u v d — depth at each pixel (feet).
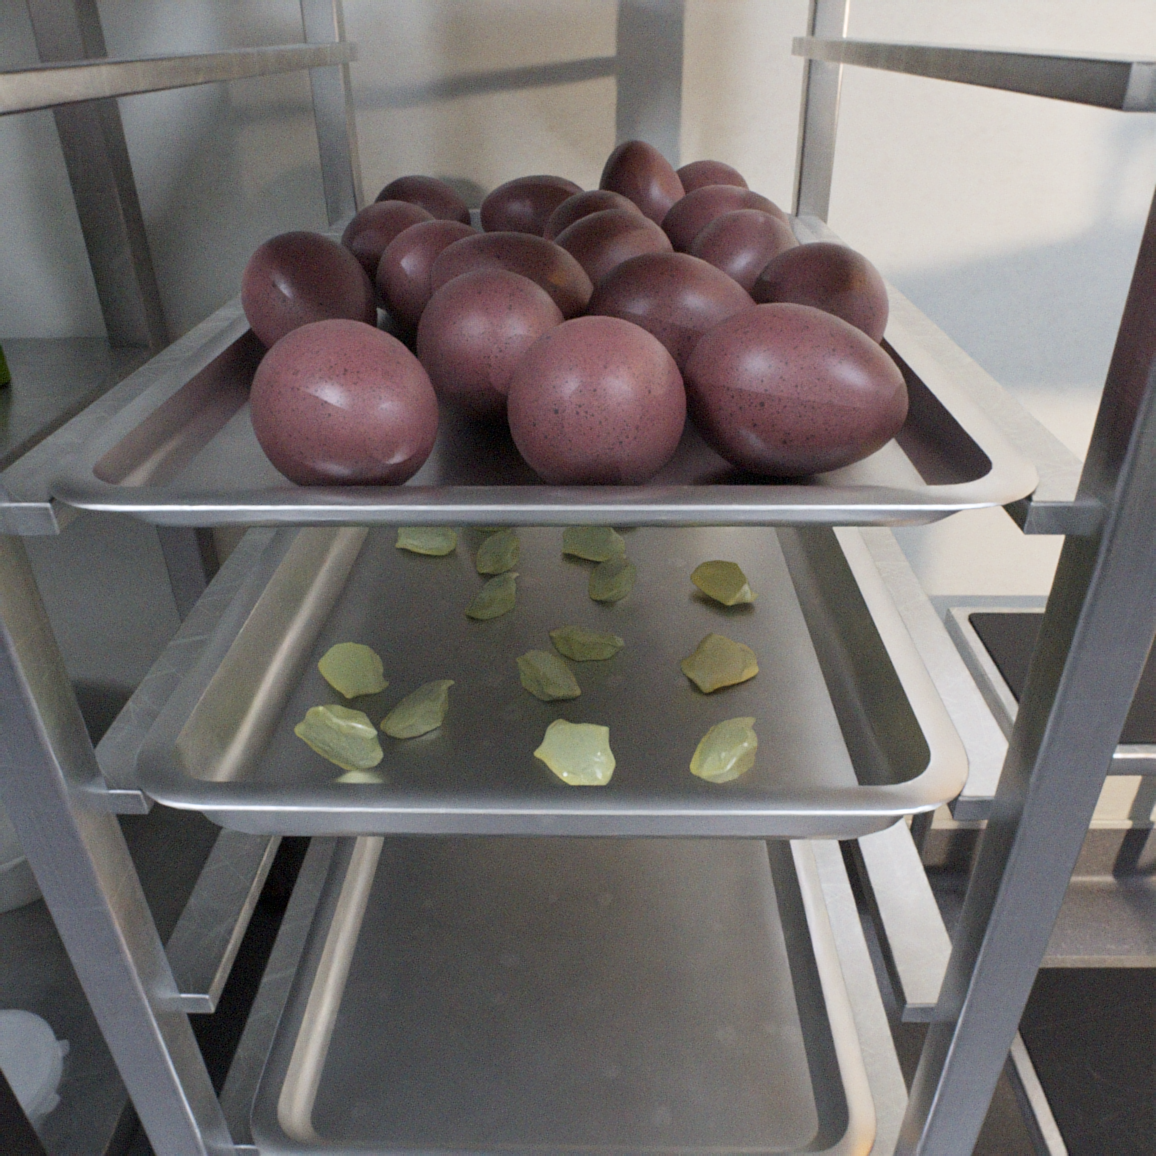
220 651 1.429
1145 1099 2.396
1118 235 2.719
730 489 0.968
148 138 2.647
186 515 1.013
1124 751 2.431
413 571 1.884
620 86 2.561
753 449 1.057
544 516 1.006
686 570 1.875
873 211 2.705
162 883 3.224
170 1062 1.349
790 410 1.012
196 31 2.513
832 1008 1.783
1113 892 3.926
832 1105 1.663
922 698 1.311
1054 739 1.015
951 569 3.277
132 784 1.193
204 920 1.498
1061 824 1.076
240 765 1.380
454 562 1.913
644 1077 1.732
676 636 1.675
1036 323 2.851
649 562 1.904
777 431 1.028
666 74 2.544
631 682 1.561
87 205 2.528
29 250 2.806
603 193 1.782
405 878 2.147
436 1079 1.733
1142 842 3.877
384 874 2.158
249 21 2.499
